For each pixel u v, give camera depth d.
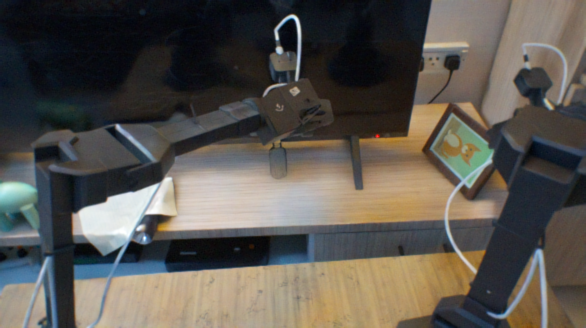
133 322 0.750
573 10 0.815
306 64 0.855
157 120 0.933
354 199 0.921
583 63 0.809
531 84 0.725
